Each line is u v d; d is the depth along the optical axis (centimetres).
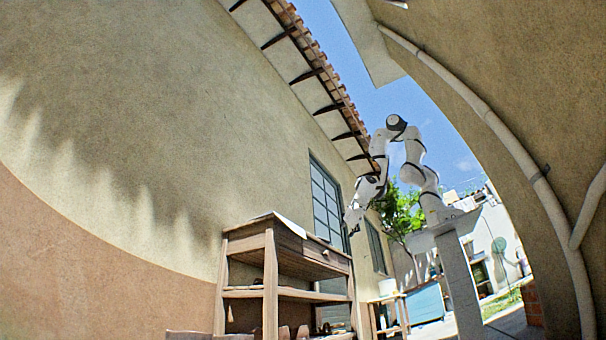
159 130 76.7
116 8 60.5
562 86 19.5
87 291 29.1
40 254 20.1
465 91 65.6
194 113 100.0
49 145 31.3
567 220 24.0
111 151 53.7
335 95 273.6
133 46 70.8
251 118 150.9
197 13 130.9
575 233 18.7
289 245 77.9
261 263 88.2
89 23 46.1
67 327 17.4
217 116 116.6
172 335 28.3
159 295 49.3
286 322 92.6
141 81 73.0
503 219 331.0
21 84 19.4
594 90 10.3
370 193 103.3
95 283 32.6
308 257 86.9
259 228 77.6
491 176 75.9
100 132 50.8
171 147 80.2
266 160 147.3
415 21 83.5
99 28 51.8
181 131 88.3
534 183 36.4
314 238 94.3
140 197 59.6
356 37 168.6
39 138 27.8
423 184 95.5
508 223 318.4
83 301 26.4
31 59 21.7
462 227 71.6
